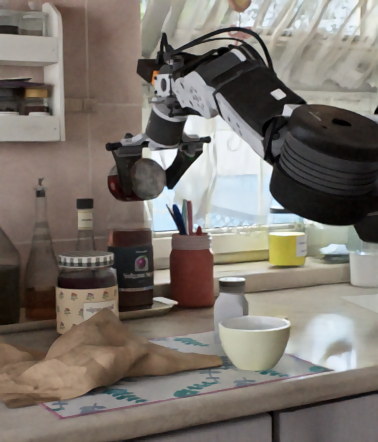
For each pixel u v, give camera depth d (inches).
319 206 31.15
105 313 47.45
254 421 41.24
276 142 33.72
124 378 41.98
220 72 37.93
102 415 36.33
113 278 51.41
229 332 42.37
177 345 49.07
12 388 40.08
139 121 63.03
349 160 30.42
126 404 37.61
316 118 31.52
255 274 67.63
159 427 37.46
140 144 48.91
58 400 38.25
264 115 34.02
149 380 41.55
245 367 42.80
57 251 60.52
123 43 61.94
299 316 57.41
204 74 37.98
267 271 68.39
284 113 33.38
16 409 37.19
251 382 40.94
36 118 55.88
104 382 39.41
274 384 40.81
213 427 40.15
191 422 38.30
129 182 50.37
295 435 42.53
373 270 68.80
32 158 59.11
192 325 54.88
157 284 63.25
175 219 61.08
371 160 30.63
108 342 43.81
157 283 63.30
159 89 47.10
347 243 79.95
